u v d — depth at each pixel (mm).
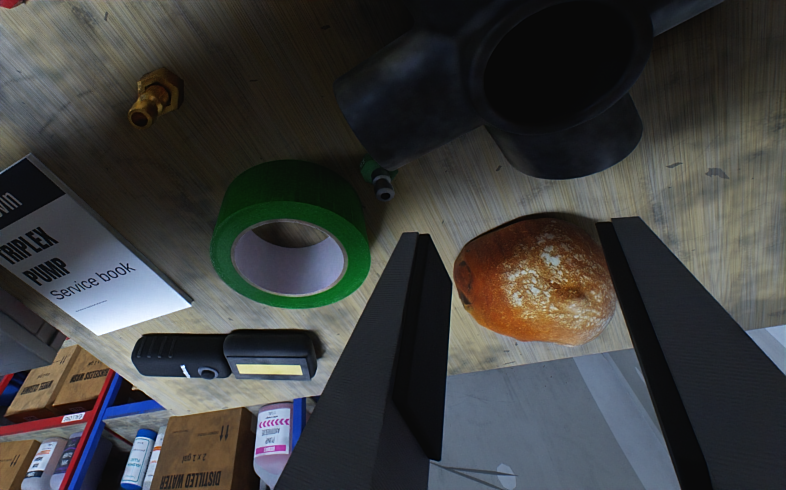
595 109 130
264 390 462
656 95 218
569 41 150
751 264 275
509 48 183
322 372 424
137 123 219
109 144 283
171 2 221
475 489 1117
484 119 138
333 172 271
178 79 243
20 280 394
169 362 393
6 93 269
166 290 364
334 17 215
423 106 147
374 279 330
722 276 284
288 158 271
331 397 53
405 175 268
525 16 117
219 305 378
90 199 317
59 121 277
